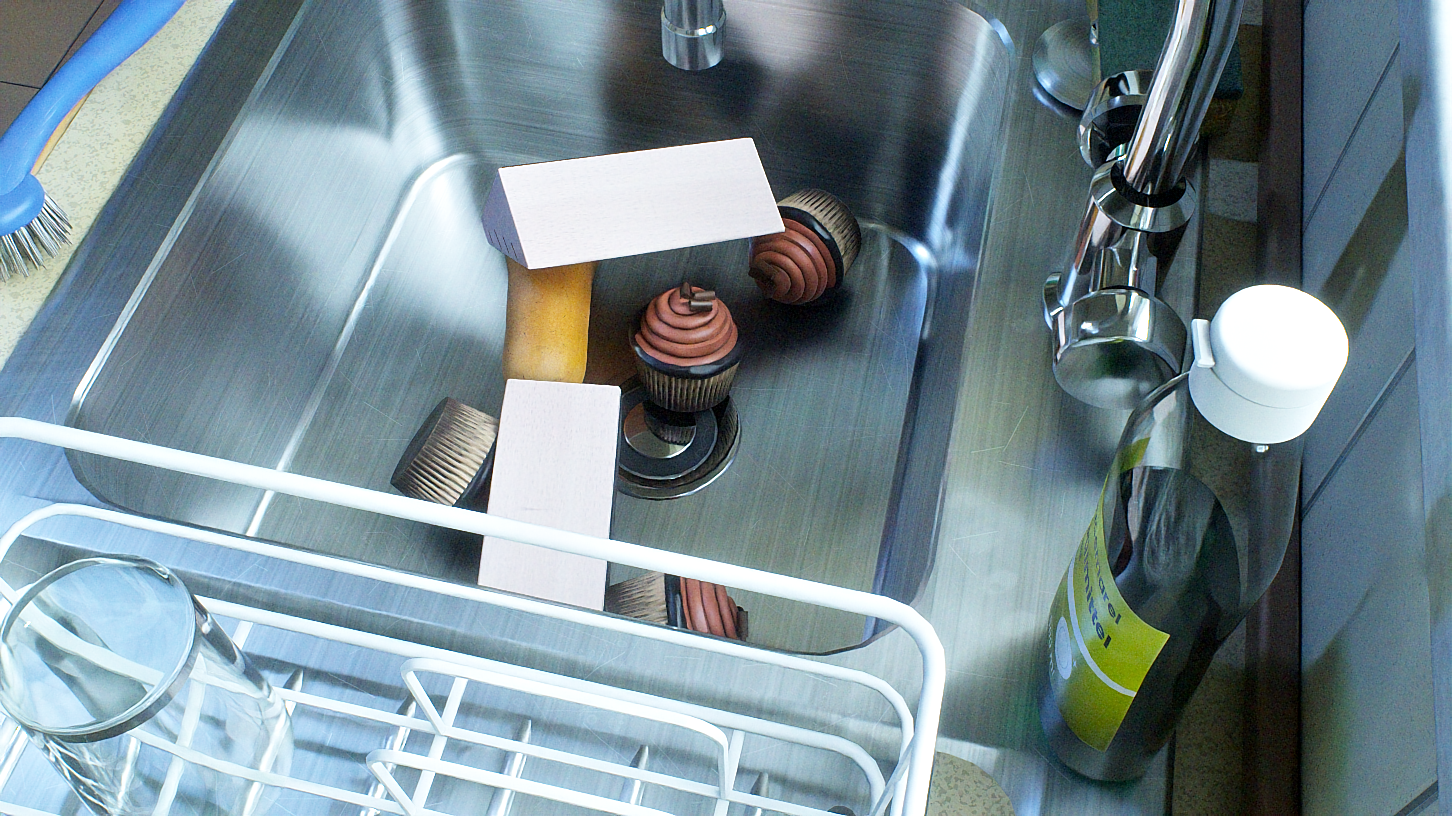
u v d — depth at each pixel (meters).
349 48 0.796
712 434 0.802
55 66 2.004
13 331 0.627
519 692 0.540
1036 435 0.599
